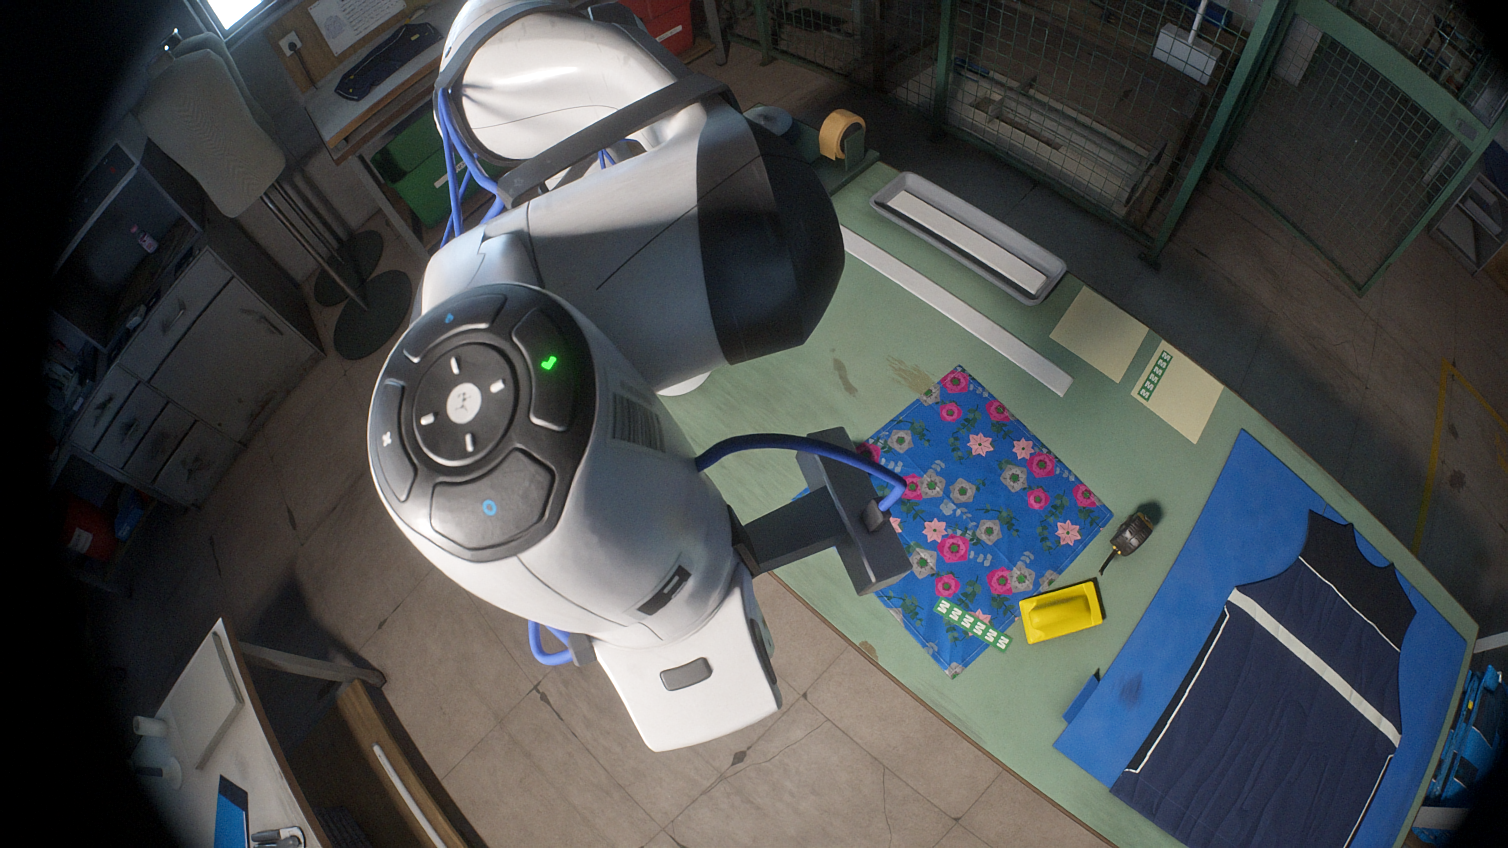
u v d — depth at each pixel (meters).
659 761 1.431
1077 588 0.847
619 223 0.197
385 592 1.670
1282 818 0.624
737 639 0.239
